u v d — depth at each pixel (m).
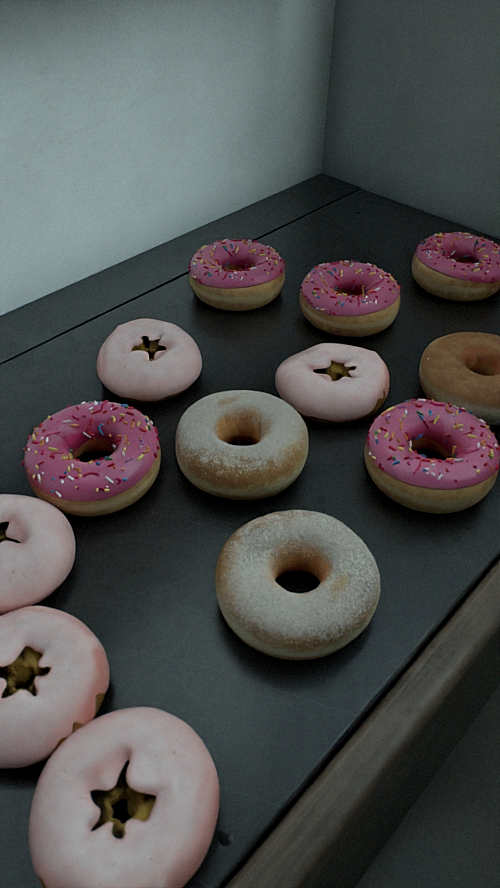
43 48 0.516
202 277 0.594
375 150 0.778
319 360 0.513
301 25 0.701
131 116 0.604
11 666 0.333
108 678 0.339
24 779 0.316
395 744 0.330
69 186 0.592
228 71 0.660
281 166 0.786
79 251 0.633
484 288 0.609
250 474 0.422
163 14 0.578
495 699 0.827
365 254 0.692
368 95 0.749
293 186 0.813
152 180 0.656
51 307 0.611
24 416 0.503
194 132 0.666
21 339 0.574
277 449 0.433
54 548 0.383
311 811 0.308
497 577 0.403
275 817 0.307
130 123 0.606
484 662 0.519
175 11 0.585
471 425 0.450
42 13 0.503
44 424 0.446
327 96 0.786
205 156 0.692
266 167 0.768
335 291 0.583
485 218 0.726
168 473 0.462
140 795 0.292
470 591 0.404
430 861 0.699
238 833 0.301
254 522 0.390
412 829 0.721
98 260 0.655
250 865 0.292
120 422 0.448
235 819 0.305
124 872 0.264
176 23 0.591
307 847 0.297
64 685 0.320
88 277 0.651
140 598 0.389
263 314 0.608
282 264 0.614
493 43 0.634
